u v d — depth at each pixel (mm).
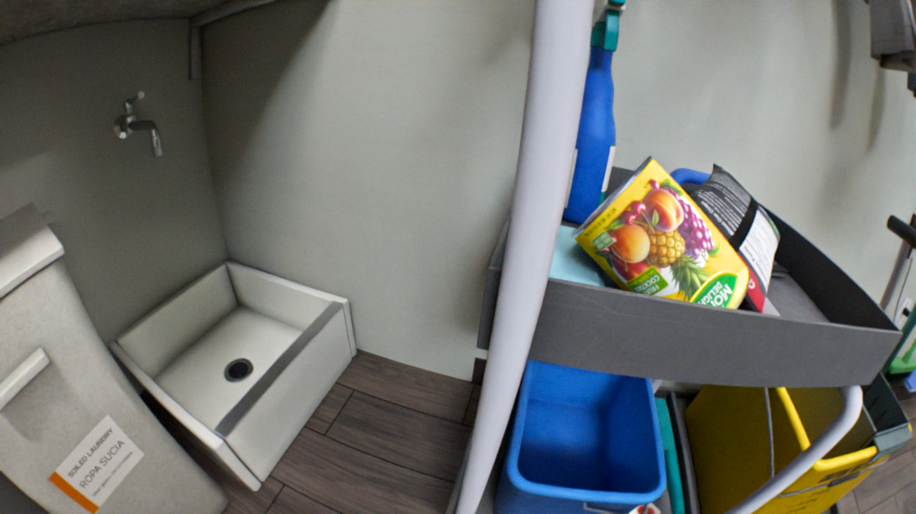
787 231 309
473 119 552
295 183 709
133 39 419
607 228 178
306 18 538
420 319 775
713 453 412
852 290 177
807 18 287
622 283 192
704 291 156
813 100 347
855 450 184
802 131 379
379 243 713
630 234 171
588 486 449
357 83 574
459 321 746
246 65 613
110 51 372
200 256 788
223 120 695
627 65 446
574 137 119
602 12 285
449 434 675
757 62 367
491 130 552
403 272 728
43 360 130
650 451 356
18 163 217
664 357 167
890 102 249
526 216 131
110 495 174
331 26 535
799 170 407
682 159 480
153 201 605
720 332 151
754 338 145
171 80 569
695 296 158
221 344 761
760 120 405
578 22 96
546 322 177
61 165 331
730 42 372
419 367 854
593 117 327
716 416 452
